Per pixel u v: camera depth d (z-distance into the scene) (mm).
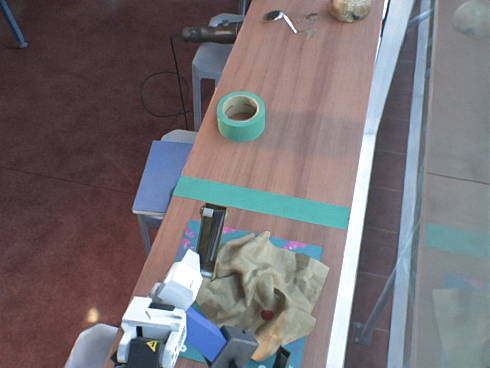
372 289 1792
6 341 1880
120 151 2389
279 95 1070
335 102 1052
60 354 1844
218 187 938
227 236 876
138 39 2861
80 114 2540
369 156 2061
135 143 2414
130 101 2579
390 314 1737
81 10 3040
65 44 2862
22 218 2193
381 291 1786
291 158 971
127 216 2177
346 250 1818
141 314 475
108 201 2226
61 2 3096
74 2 3090
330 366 1587
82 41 2871
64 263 2058
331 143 989
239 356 502
